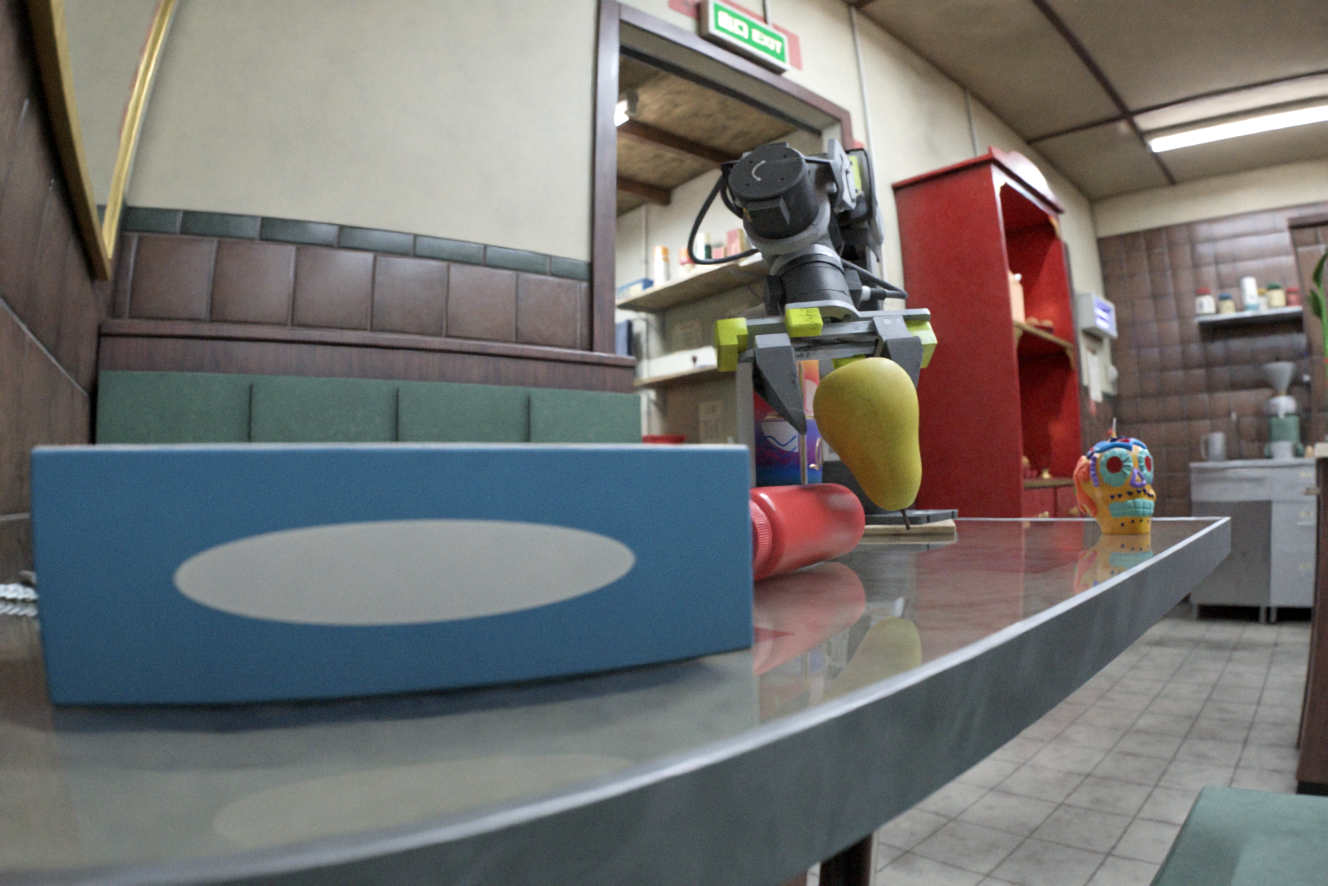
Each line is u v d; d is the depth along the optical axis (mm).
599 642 198
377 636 167
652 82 2288
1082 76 2583
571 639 194
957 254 2184
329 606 161
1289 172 2931
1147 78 2480
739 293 2950
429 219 1296
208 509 146
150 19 624
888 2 2252
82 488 129
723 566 219
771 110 2169
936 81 2688
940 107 2682
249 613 150
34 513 121
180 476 143
